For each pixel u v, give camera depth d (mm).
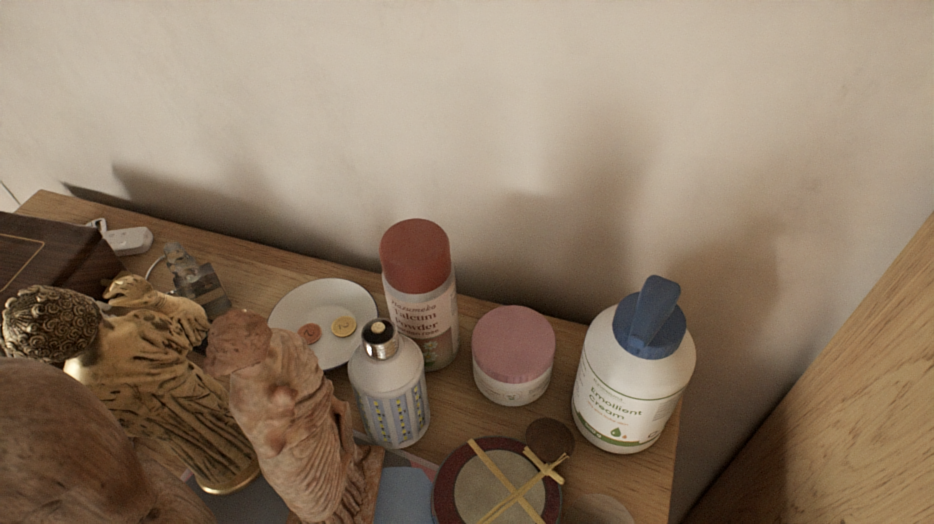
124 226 689
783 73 363
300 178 591
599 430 477
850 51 340
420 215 574
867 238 431
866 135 374
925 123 356
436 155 508
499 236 561
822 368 495
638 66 390
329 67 473
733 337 561
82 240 567
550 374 525
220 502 478
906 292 386
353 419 526
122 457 261
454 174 518
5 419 212
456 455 477
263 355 287
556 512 446
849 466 407
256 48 483
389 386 439
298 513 396
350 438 410
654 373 413
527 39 401
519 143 470
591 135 443
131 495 273
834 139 383
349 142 530
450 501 451
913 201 397
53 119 652
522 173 493
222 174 628
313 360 344
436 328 503
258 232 690
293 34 460
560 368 554
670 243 498
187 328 376
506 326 516
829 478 433
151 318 353
